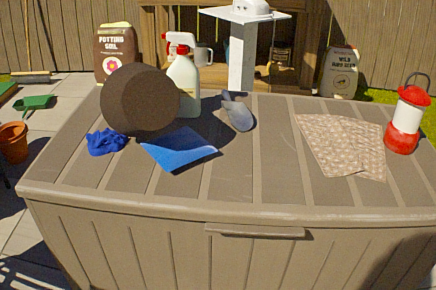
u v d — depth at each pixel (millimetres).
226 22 2453
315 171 809
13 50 2668
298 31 2308
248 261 810
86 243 836
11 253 1185
